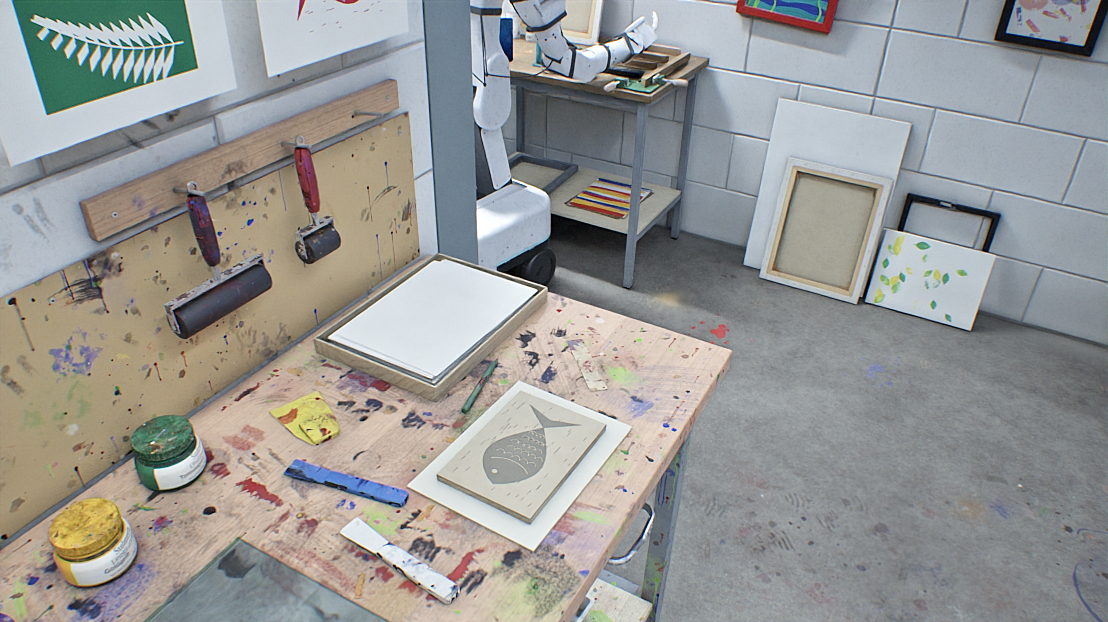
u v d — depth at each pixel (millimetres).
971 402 2541
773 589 1911
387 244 1447
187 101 914
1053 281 2804
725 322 2914
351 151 1287
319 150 1225
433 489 1023
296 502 1002
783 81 2963
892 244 2957
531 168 3491
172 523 965
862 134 2877
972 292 2861
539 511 990
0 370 866
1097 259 2692
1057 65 2478
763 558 1992
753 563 1978
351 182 1310
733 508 2136
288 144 1123
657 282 3148
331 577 905
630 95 2655
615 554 1996
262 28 978
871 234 2943
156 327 1044
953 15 2564
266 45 992
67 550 843
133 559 907
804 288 3114
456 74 1488
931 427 2433
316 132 1186
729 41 2991
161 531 954
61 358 931
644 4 3088
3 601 857
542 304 1410
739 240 3382
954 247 2858
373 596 885
